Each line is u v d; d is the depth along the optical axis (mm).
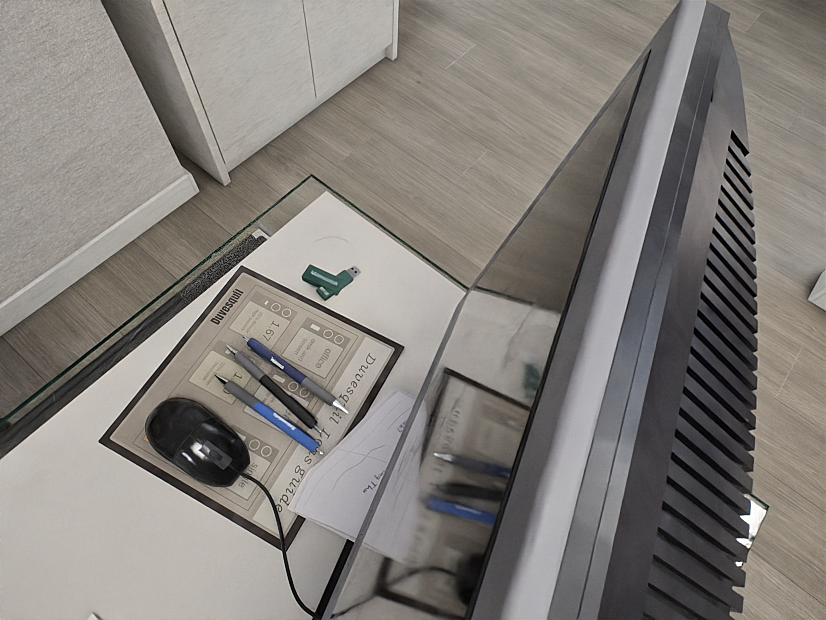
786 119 2245
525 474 140
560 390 144
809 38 2504
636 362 147
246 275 609
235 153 1855
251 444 523
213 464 488
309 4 1713
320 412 542
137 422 526
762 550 1458
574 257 190
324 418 539
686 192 177
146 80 1695
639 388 144
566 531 124
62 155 1430
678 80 198
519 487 140
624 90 243
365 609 253
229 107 1707
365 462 503
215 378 551
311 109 2101
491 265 404
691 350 170
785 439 1606
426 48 2318
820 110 2282
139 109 1527
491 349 255
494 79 2254
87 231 1639
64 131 1395
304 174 1960
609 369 144
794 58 2431
